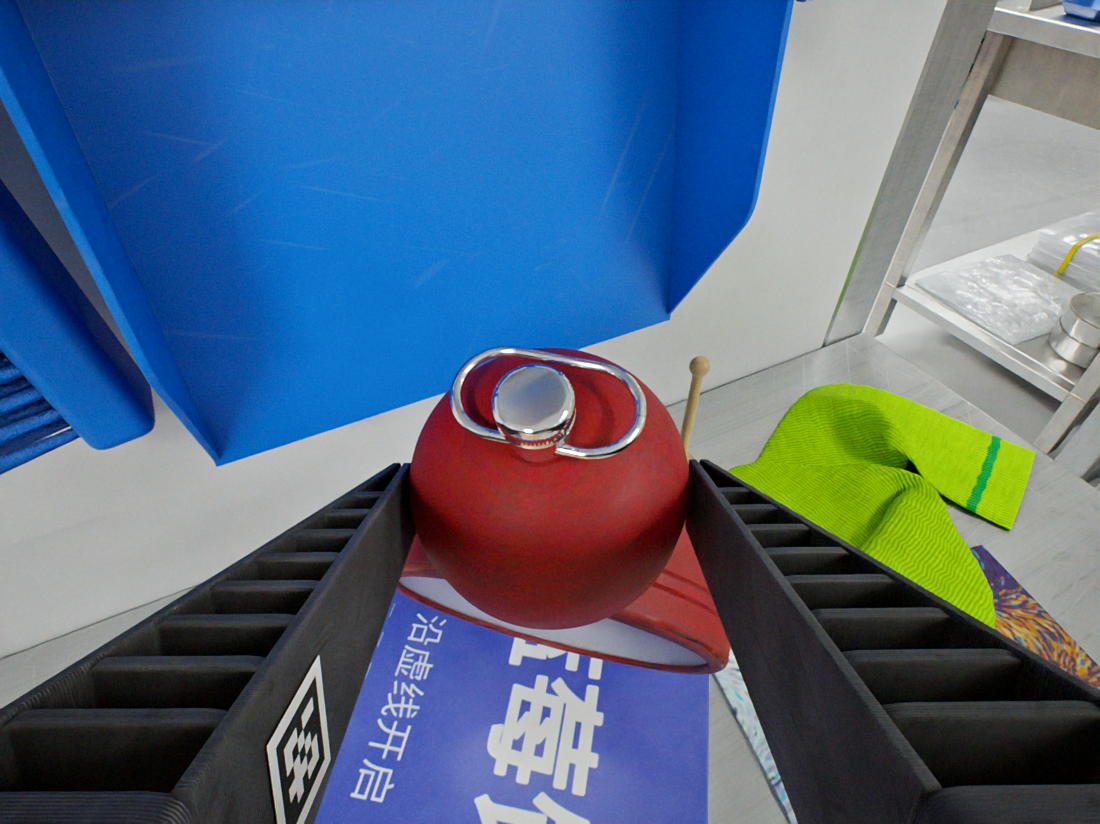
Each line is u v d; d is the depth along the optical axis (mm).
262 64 212
